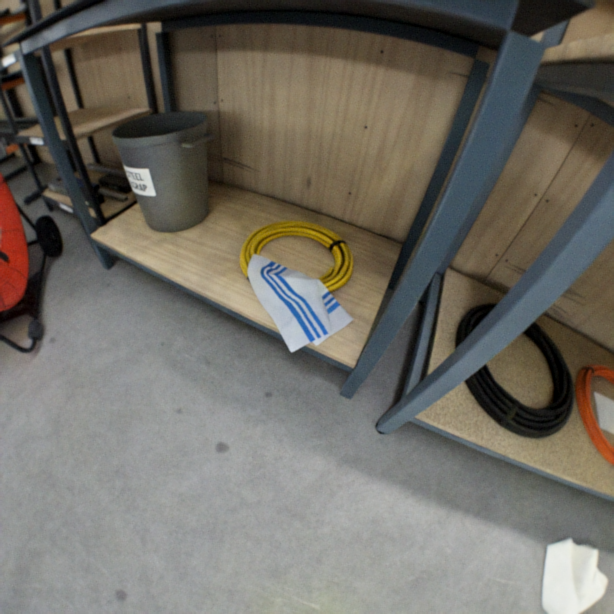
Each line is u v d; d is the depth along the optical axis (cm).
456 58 51.1
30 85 45.9
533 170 60.3
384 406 79.7
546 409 57.8
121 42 82.1
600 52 15.1
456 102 59.4
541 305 27.1
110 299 96.0
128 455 63.5
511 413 55.7
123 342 85.2
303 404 78.6
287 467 67.0
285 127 88.7
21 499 48.9
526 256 78.2
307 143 89.9
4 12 59.3
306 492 63.2
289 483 64.4
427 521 58.7
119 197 114.1
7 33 91.0
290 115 84.6
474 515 59.0
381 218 98.0
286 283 72.0
